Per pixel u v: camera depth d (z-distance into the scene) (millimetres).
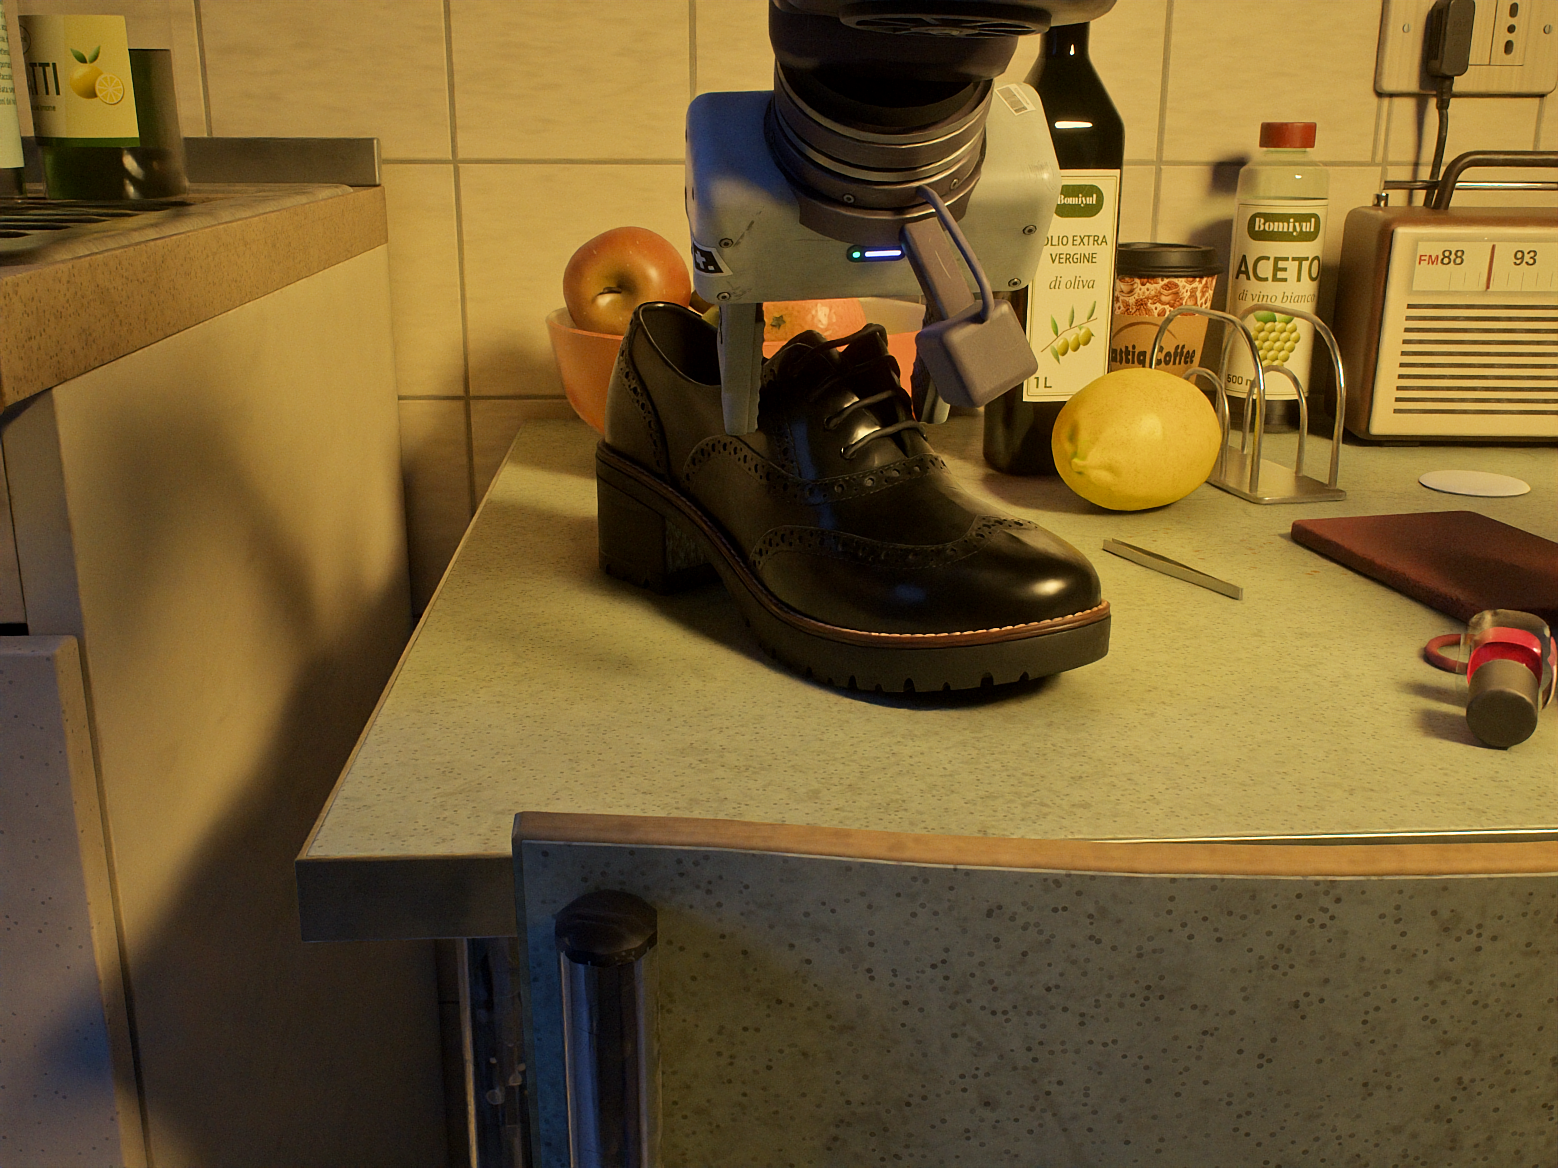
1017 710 533
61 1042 513
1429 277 915
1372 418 944
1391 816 453
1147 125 1017
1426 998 299
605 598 654
